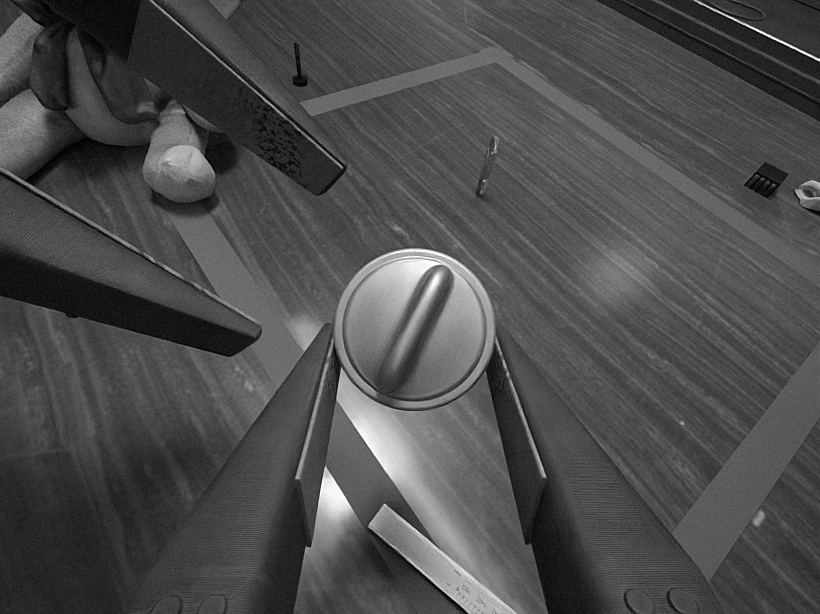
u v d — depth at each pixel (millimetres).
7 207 81
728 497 301
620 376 347
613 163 508
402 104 530
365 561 257
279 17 620
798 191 515
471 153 490
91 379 300
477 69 597
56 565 240
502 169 479
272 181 430
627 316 382
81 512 255
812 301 417
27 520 250
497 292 381
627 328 375
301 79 524
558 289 391
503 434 133
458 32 654
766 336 386
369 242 398
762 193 502
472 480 289
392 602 247
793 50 794
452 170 469
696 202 484
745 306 404
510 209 444
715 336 380
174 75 130
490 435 308
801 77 795
